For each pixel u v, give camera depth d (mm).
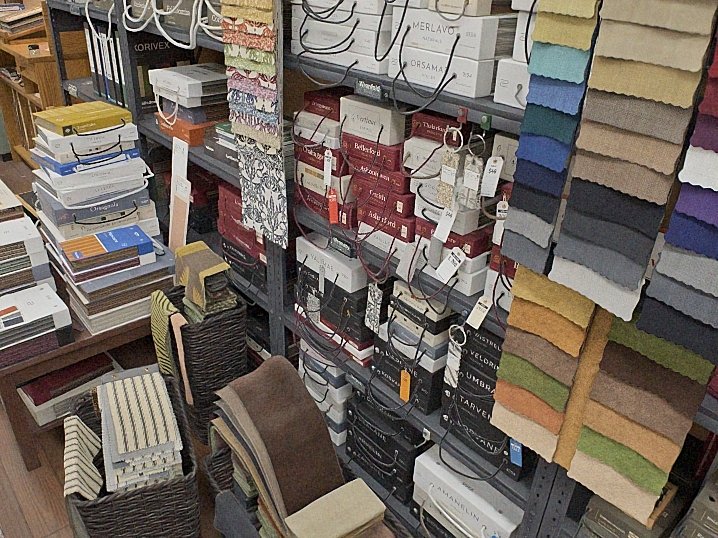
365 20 1118
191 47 1598
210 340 1715
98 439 1560
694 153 642
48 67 3039
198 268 1674
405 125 1202
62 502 1692
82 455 1428
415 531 1478
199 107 1889
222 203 1820
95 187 1837
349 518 1253
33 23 3392
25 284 1736
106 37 2196
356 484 1328
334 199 1351
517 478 1175
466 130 1083
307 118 1351
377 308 1332
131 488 1358
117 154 1890
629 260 745
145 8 1762
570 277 826
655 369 805
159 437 1406
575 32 709
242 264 1846
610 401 874
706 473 1114
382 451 1547
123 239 1789
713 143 621
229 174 1687
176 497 1388
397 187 1197
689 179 649
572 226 796
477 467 1231
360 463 1656
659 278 718
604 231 762
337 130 1300
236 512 1370
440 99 1011
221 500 1398
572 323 884
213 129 1913
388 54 1156
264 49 1260
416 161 1128
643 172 697
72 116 1849
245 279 1863
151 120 2150
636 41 652
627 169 713
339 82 1183
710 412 802
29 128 3763
